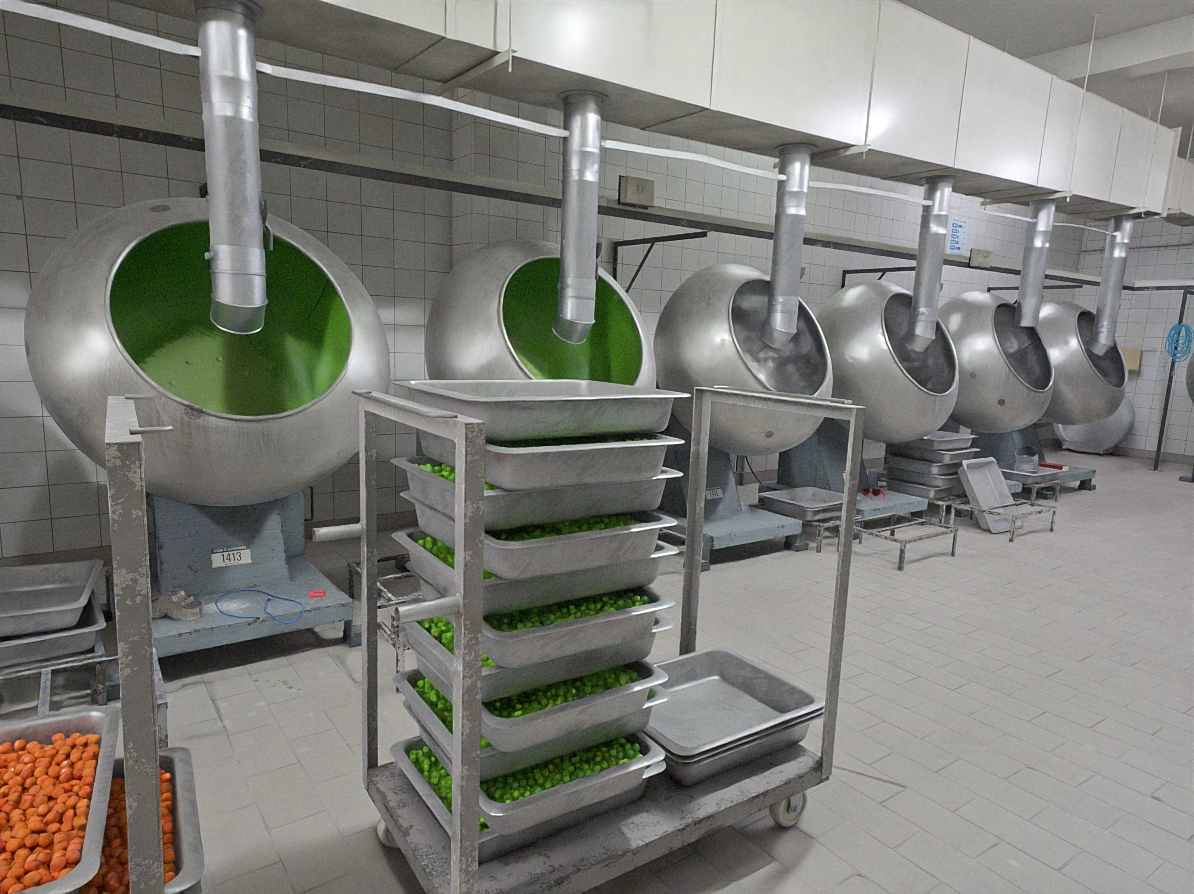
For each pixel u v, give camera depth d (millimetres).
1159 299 9452
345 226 4533
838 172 7059
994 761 2524
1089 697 3020
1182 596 4317
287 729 2541
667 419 1751
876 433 5190
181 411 2487
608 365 4235
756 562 4601
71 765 1392
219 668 2961
